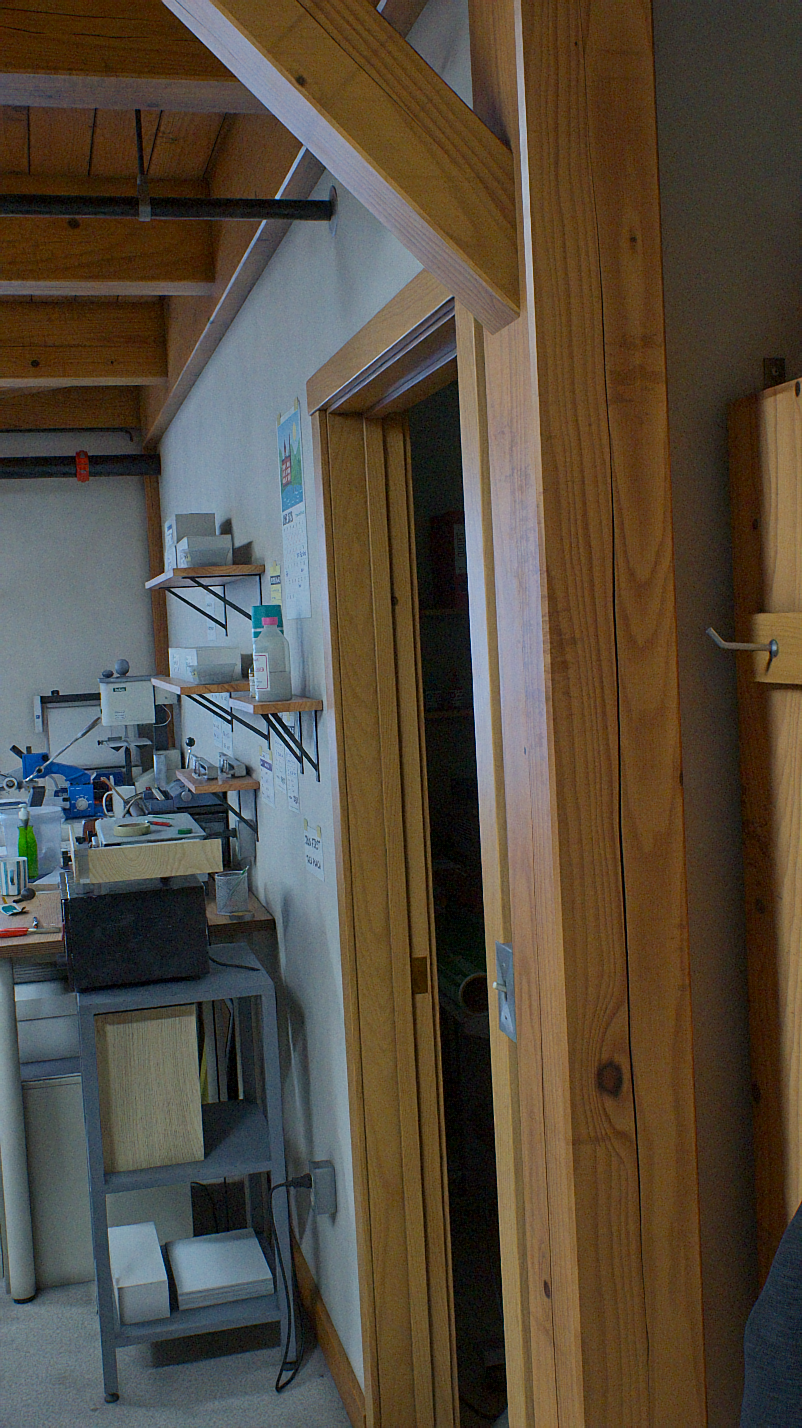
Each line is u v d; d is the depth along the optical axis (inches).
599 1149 54.56
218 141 125.36
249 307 131.51
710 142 59.48
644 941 54.58
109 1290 119.42
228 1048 177.68
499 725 66.90
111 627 236.06
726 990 61.64
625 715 53.92
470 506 67.76
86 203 90.57
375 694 102.95
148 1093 121.85
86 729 205.21
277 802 134.79
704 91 59.30
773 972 58.57
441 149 52.10
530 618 54.32
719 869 61.27
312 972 122.29
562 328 52.54
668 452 53.85
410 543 103.34
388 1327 105.62
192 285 137.22
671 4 58.76
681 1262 55.65
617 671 53.86
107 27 84.78
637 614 53.83
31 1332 132.90
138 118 91.54
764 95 59.97
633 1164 54.94
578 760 53.55
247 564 143.42
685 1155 55.46
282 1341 123.30
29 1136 140.64
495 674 66.72
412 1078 104.64
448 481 183.25
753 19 59.67
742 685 59.52
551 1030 55.11
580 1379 54.92
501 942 67.56
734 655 60.93
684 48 59.00
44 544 232.79
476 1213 154.27
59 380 183.74
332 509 101.57
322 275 99.62
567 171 52.28
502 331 55.26
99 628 235.59
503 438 55.99
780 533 55.69
